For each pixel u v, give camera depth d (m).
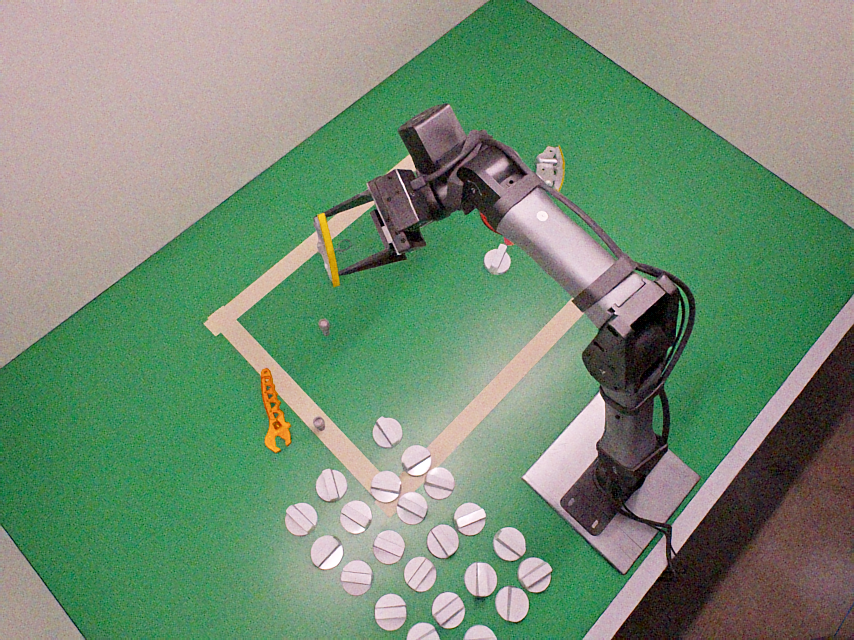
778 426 1.939
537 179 0.666
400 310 1.106
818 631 1.723
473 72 1.319
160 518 0.963
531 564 0.942
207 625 0.909
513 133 1.261
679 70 1.236
